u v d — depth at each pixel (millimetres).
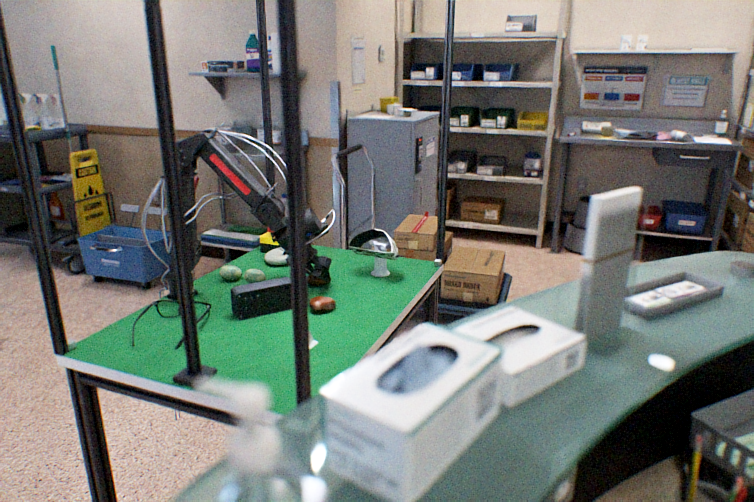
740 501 774
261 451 358
